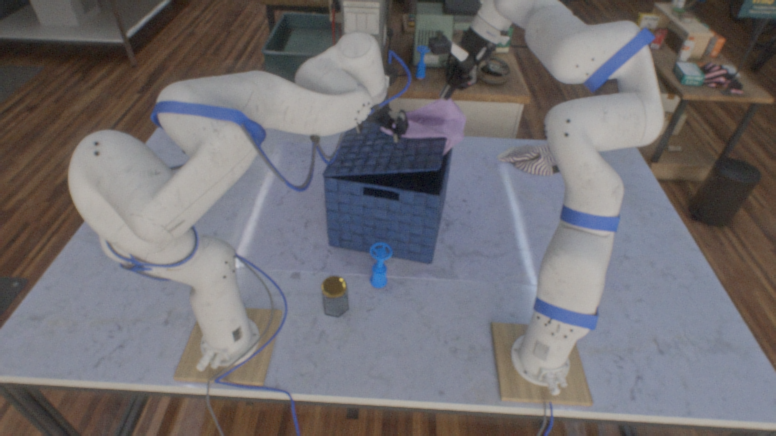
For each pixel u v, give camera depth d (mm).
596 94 3919
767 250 2598
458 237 1351
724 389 1027
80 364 1024
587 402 980
